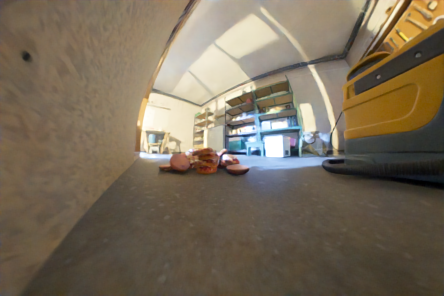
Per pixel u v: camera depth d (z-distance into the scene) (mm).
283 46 767
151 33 86
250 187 187
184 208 104
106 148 94
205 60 1391
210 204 122
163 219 71
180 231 60
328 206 53
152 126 2231
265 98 1527
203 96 2995
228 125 2547
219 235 60
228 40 889
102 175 73
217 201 132
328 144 929
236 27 616
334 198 59
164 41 254
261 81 1915
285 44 710
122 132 191
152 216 70
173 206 104
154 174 253
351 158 94
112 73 54
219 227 72
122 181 135
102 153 79
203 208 109
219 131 2312
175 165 313
